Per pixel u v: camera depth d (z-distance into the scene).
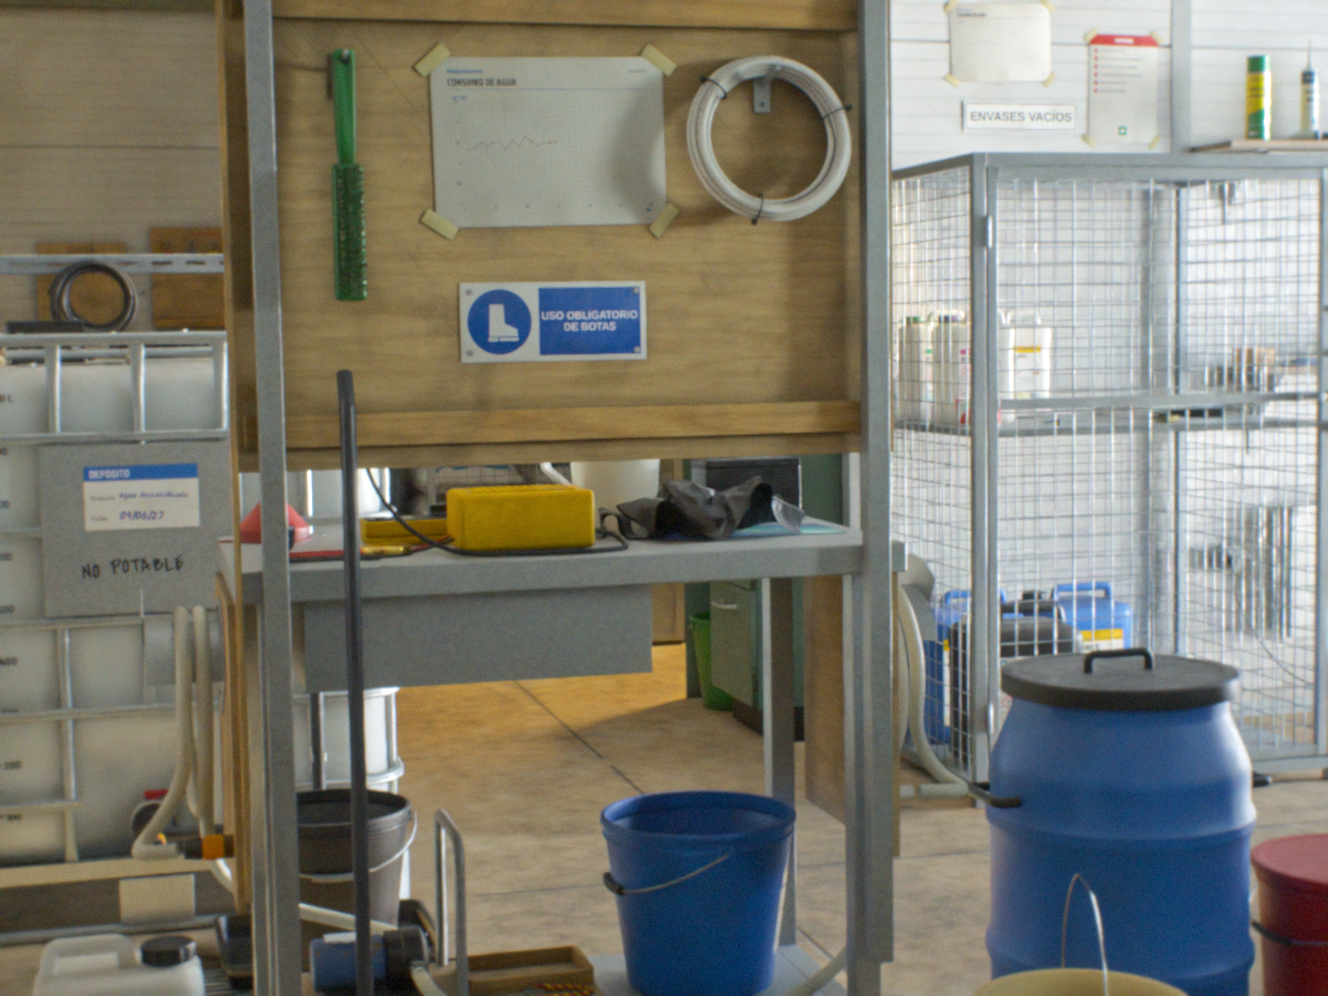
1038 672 3.029
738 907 2.816
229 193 2.440
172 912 3.902
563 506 2.623
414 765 5.389
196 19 8.095
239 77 2.433
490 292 2.529
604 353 2.572
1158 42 5.636
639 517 2.757
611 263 2.567
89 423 3.823
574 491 2.629
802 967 2.990
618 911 2.901
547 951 2.925
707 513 2.774
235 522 2.427
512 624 2.613
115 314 8.042
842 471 5.553
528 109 2.523
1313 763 5.022
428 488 7.183
